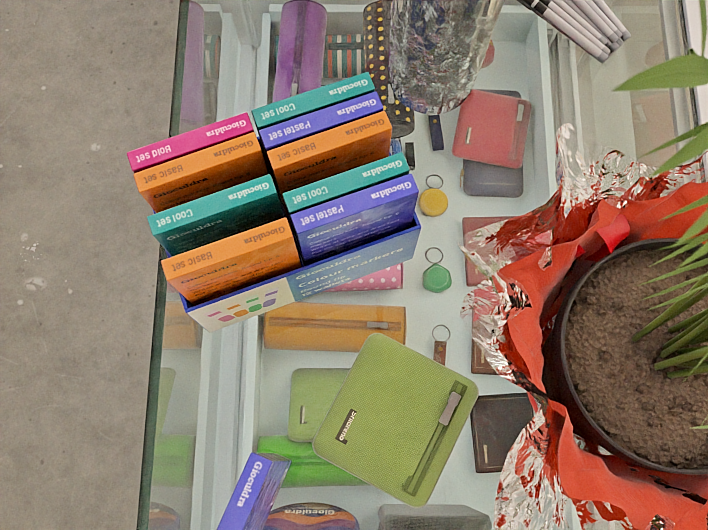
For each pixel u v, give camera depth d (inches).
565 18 28.43
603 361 20.45
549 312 25.76
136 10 72.92
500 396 41.33
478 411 41.05
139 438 61.75
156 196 21.70
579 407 19.52
